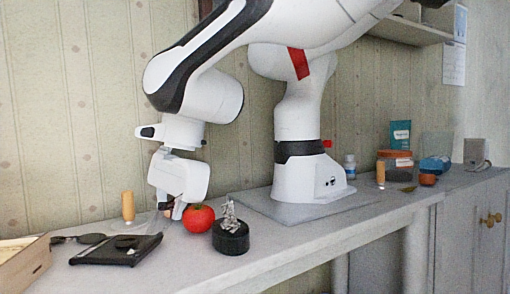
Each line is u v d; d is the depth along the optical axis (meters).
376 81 1.120
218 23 0.364
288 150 0.624
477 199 0.859
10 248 0.371
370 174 1.049
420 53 1.299
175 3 0.656
